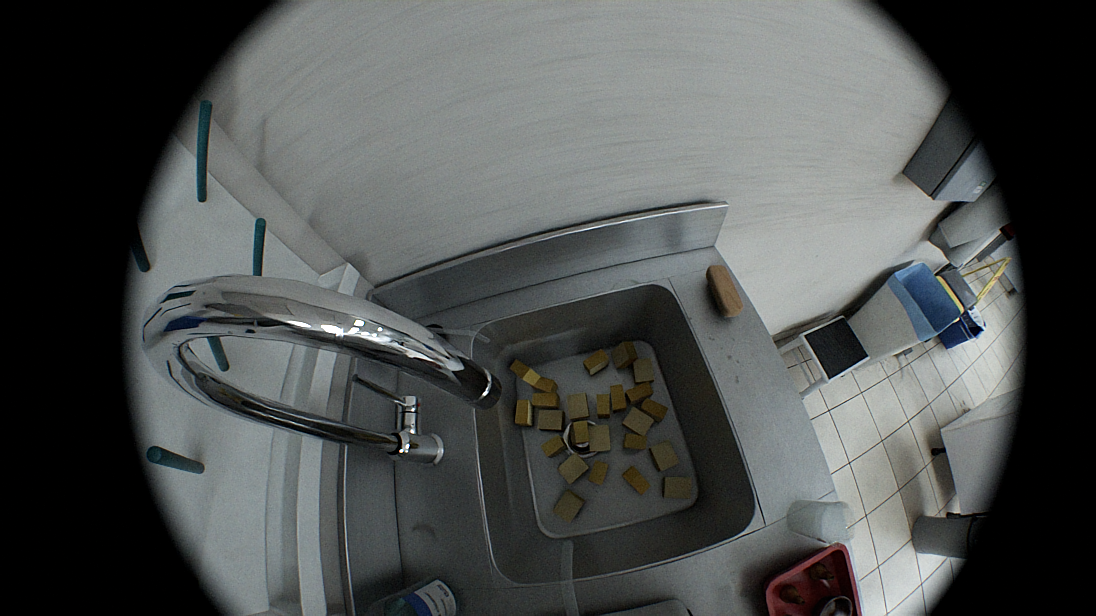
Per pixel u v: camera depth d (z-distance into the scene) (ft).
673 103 0.836
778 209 1.433
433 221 1.124
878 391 3.285
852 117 0.813
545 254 1.346
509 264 1.352
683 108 0.857
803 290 2.607
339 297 0.245
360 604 0.584
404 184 0.922
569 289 1.493
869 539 2.242
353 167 0.776
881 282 3.024
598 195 1.208
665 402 1.745
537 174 1.051
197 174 0.300
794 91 0.749
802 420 0.980
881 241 1.934
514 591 0.820
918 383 3.103
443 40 0.517
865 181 1.212
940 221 1.568
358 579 0.641
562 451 1.682
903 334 2.437
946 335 3.134
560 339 1.767
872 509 2.449
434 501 1.031
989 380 2.472
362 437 0.735
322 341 0.230
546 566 1.004
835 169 1.138
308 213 0.848
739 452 0.983
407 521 0.989
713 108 0.856
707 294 1.364
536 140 0.913
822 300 3.042
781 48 0.590
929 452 2.484
